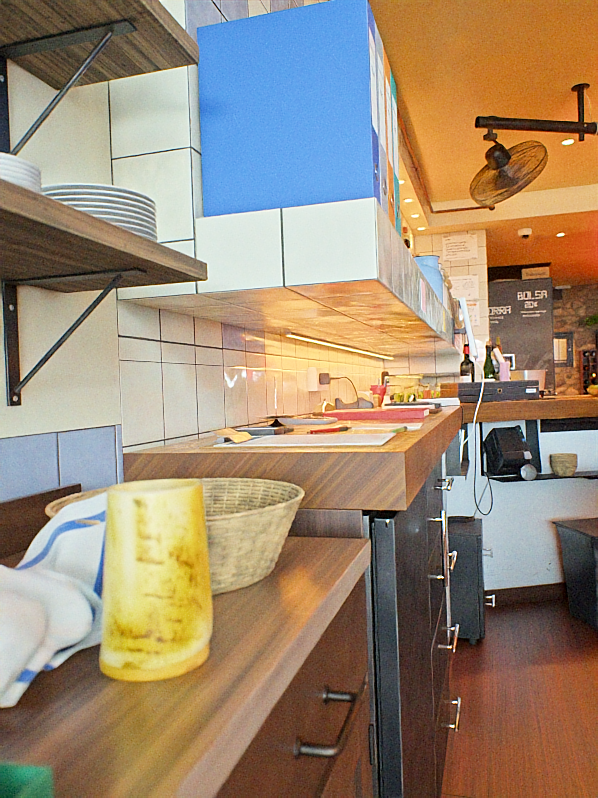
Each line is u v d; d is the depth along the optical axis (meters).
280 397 1.946
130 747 0.368
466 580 2.704
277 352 1.931
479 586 2.705
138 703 0.419
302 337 1.950
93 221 0.643
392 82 1.255
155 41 0.837
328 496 1.008
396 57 2.973
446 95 3.385
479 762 1.874
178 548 0.460
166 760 0.353
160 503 0.456
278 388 1.930
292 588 0.649
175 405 1.299
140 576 0.452
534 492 3.225
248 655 0.489
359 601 0.801
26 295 0.890
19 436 0.869
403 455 0.973
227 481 0.855
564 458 3.115
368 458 0.988
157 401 1.230
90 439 1.021
